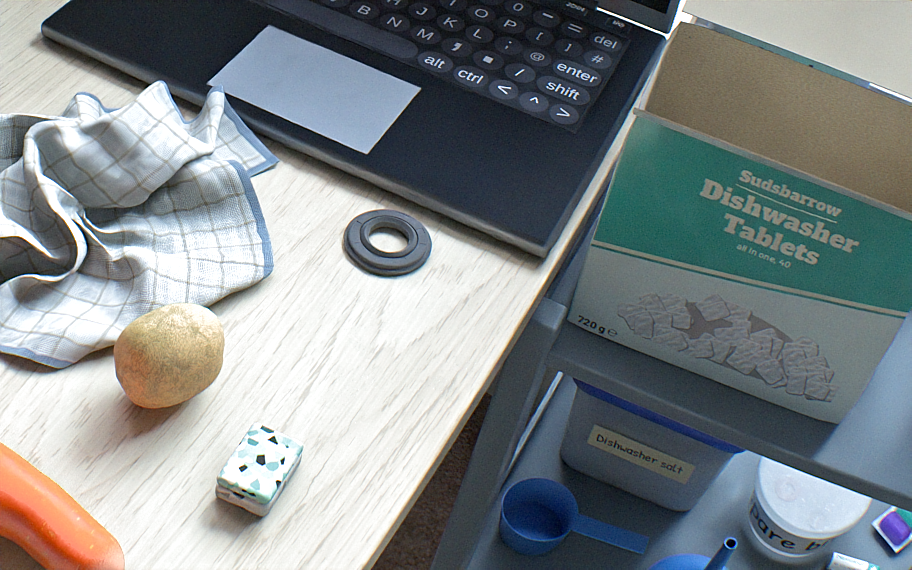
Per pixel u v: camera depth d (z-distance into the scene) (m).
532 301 0.641
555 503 0.925
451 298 0.639
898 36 0.640
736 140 0.691
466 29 0.799
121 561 0.489
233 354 0.603
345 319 0.625
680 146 0.601
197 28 0.783
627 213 0.636
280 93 0.740
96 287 0.627
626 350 0.677
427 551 1.324
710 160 0.596
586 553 0.898
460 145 0.714
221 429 0.567
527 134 0.725
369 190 0.699
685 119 0.701
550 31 0.804
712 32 0.667
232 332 0.614
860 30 0.646
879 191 0.657
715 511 0.927
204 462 0.551
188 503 0.533
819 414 0.632
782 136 0.675
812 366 0.620
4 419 0.561
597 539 0.878
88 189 0.659
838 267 0.585
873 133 0.643
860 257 0.576
